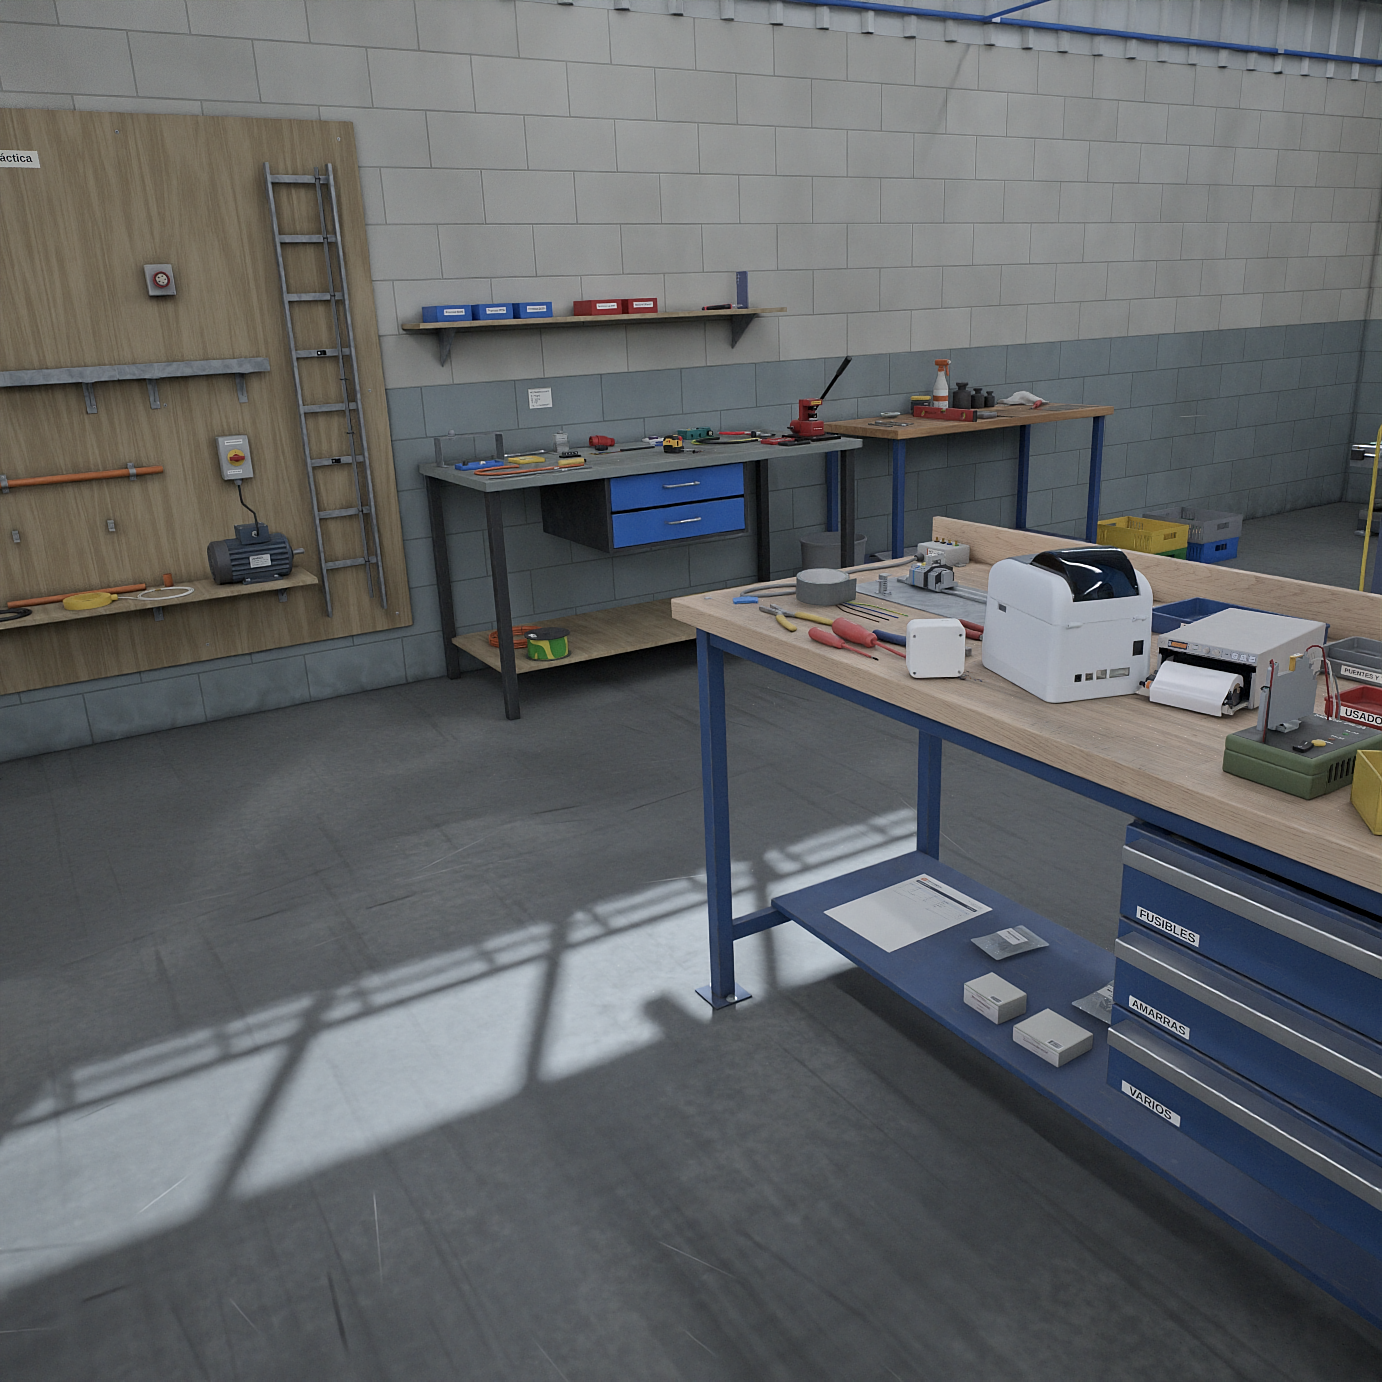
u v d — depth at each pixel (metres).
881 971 2.304
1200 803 1.328
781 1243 1.892
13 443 3.971
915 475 6.069
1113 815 3.388
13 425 3.958
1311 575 6.074
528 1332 1.747
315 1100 2.293
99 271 3.976
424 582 4.854
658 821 3.481
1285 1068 1.334
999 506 6.431
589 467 4.350
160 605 4.073
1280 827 1.246
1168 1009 1.465
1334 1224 1.318
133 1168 2.127
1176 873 1.371
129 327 4.063
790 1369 1.667
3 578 4.054
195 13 3.950
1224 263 6.880
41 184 3.833
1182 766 1.395
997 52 5.677
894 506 5.340
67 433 4.045
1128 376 6.700
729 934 2.528
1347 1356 1.649
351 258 4.379
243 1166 2.120
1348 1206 1.298
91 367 3.930
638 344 5.084
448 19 4.364
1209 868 1.367
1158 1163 1.765
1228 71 6.509
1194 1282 1.783
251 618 4.515
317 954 2.826
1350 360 7.743
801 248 5.385
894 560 2.574
